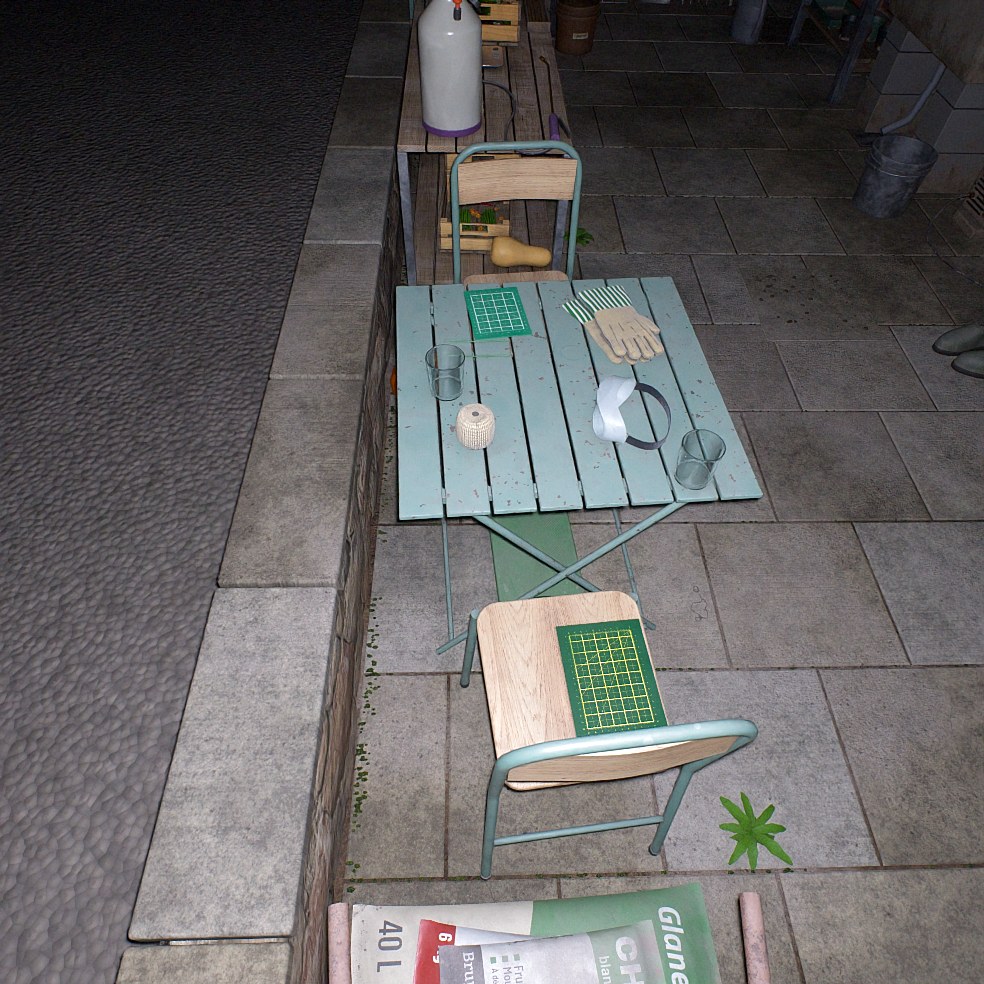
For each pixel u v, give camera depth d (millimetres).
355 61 3052
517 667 1378
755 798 1671
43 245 3002
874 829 1636
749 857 1585
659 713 1326
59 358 2567
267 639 1358
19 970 1433
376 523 2146
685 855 1591
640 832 1619
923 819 1652
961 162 3328
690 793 1674
